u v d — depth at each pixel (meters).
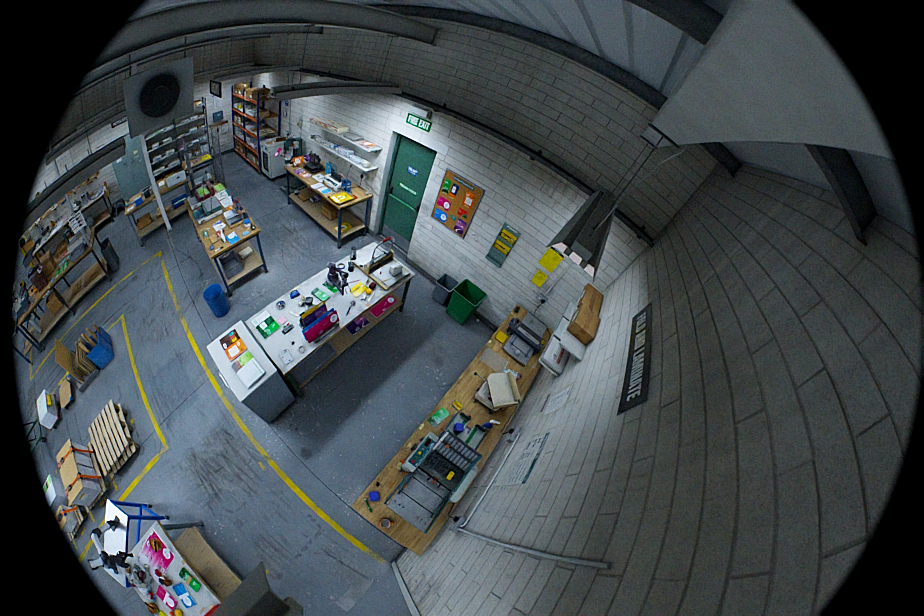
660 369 1.056
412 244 4.230
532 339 3.184
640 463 0.778
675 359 0.986
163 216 2.585
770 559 0.144
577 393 1.790
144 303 2.118
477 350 4.027
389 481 1.890
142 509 0.930
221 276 2.610
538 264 3.250
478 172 2.920
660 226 2.158
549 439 1.649
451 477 1.826
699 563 0.296
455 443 1.932
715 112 0.214
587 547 0.663
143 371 1.750
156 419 1.615
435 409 2.411
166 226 2.760
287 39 2.531
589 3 0.525
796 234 0.470
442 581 1.142
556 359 2.468
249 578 0.201
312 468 2.317
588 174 2.289
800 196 0.452
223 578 1.019
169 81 0.433
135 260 2.250
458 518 1.707
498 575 0.878
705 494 0.438
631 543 0.531
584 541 0.700
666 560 0.383
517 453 1.945
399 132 3.064
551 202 2.693
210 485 1.646
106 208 1.915
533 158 2.345
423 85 2.464
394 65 2.400
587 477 1.001
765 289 0.594
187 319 2.441
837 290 0.251
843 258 0.230
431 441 1.933
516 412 2.841
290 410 2.566
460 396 2.578
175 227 2.974
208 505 1.507
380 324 3.681
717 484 0.423
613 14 0.496
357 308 2.774
